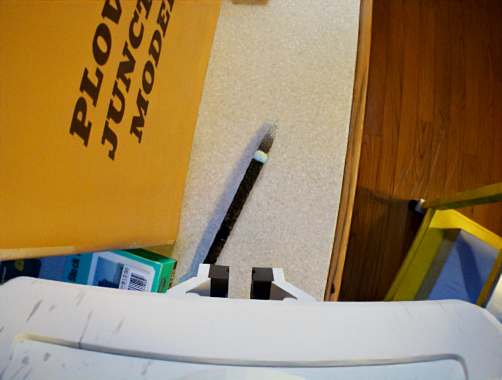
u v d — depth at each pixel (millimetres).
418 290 968
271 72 349
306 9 350
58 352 107
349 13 345
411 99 1230
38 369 95
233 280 339
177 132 310
